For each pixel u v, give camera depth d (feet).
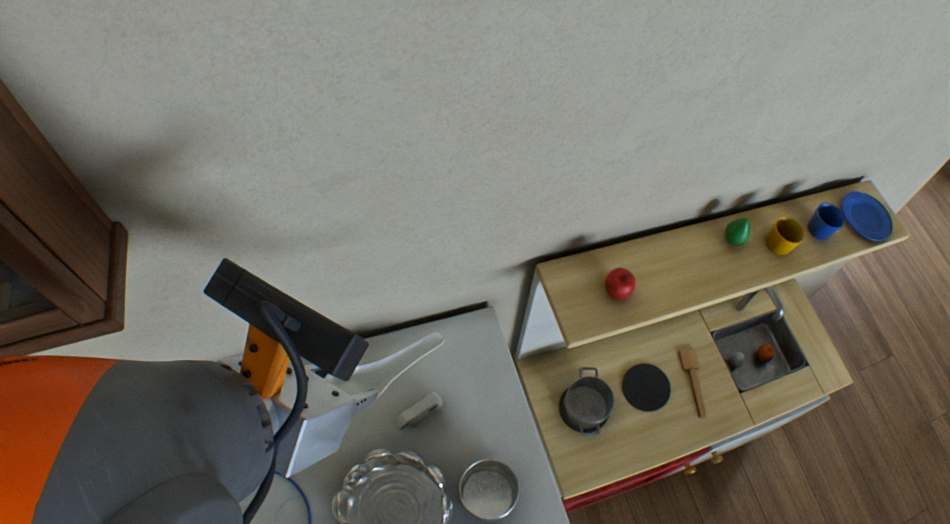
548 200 2.350
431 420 2.646
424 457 2.552
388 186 1.967
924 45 2.120
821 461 4.980
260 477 1.064
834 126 2.517
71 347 2.171
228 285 1.203
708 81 1.968
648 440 3.425
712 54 1.844
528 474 2.525
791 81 2.102
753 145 2.451
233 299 1.188
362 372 1.768
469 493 2.463
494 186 2.155
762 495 4.818
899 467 4.922
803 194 3.093
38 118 1.241
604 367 3.680
